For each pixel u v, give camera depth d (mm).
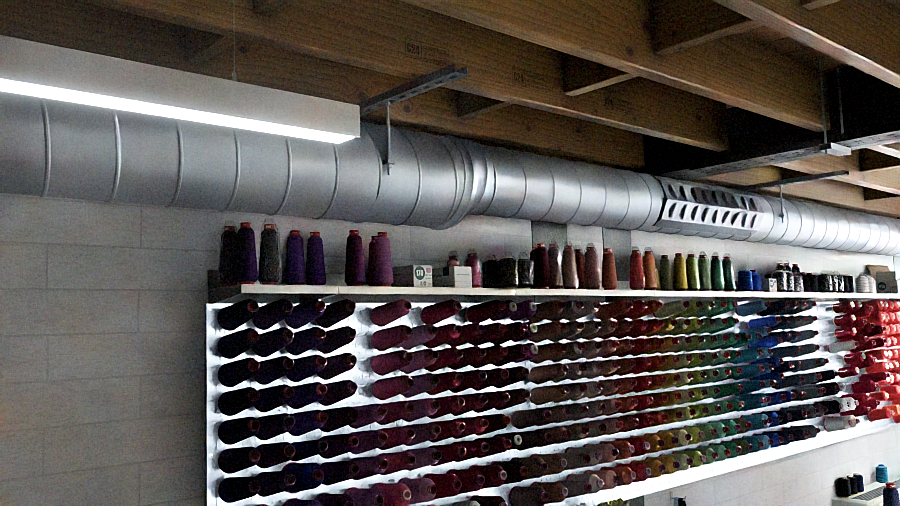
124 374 2015
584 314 3022
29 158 1579
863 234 4287
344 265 2484
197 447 2123
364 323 2489
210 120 1404
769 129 2964
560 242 3174
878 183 3917
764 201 3606
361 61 1882
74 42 1809
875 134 2439
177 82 1320
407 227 2666
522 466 2711
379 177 2120
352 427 2379
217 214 2219
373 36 1906
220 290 2121
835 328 4731
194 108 1336
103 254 2005
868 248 4446
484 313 2688
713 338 3504
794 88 2542
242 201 1930
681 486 3582
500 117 2717
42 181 1630
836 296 4357
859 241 4294
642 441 3175
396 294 2609
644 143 3380
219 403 2113
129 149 1690
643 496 3388
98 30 1847
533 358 2917
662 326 3336
